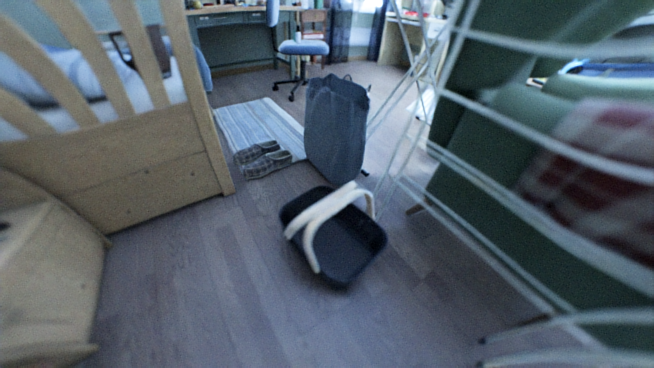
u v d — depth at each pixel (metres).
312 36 2.294
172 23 0.462
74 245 0.514
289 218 0.803
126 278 0.616
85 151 0.515
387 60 3.041
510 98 0.391
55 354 0.393
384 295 0.640
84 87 0.470
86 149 0.514
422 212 0.910
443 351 0.508
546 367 0.475
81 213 0.603
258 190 0.974
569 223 0.337
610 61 1.426
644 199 0.270
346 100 0.718
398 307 0.611
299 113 1.606
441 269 0.706
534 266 0.445
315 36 2.312
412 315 0.591
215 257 0.713
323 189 0.838
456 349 0.510
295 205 0.792
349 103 0.721
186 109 0.625
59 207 0.513
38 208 0.469
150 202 0.740
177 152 0.692
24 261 0.397
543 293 0.440
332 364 0.493
